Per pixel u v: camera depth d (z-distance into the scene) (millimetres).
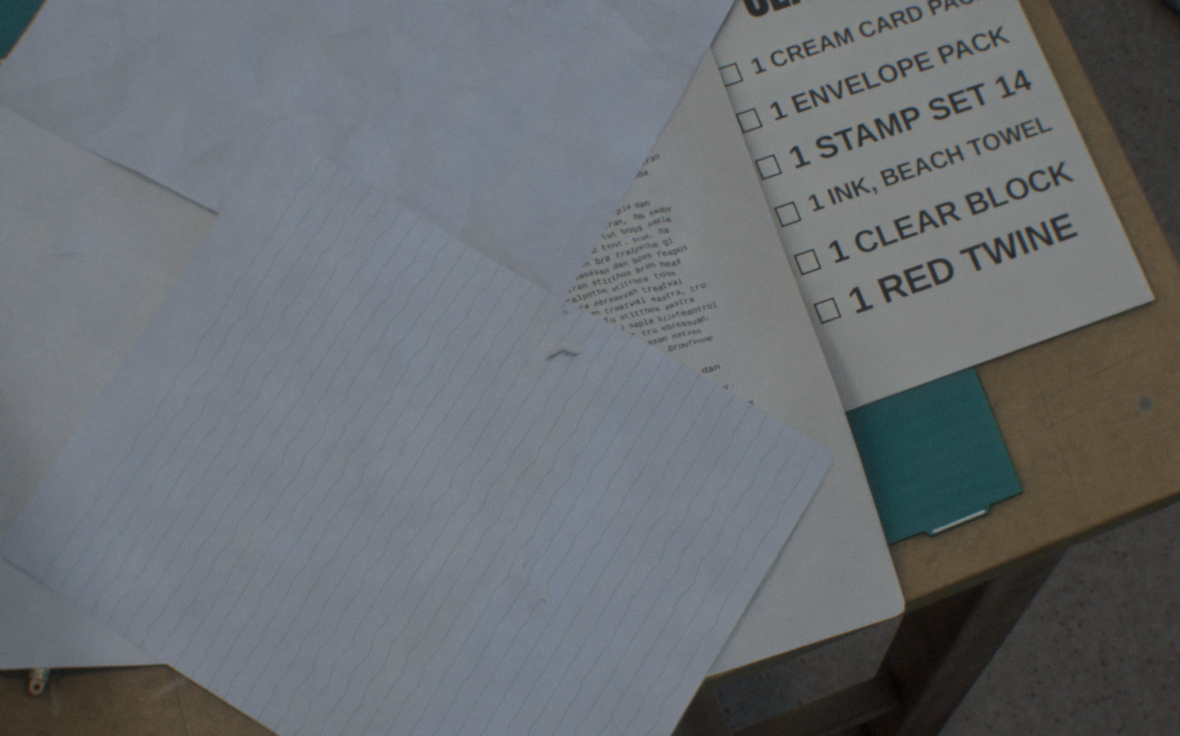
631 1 1056
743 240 1019
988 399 1002
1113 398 1000
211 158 1027
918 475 990
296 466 990
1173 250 1870
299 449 992
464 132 1038
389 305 1007
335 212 1018
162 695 973
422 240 1017
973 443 993
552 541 975
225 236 1015
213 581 979
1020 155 1030
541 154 1035
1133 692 1766
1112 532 1803
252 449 992
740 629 973
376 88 1043
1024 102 1038
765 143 1034
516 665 965
